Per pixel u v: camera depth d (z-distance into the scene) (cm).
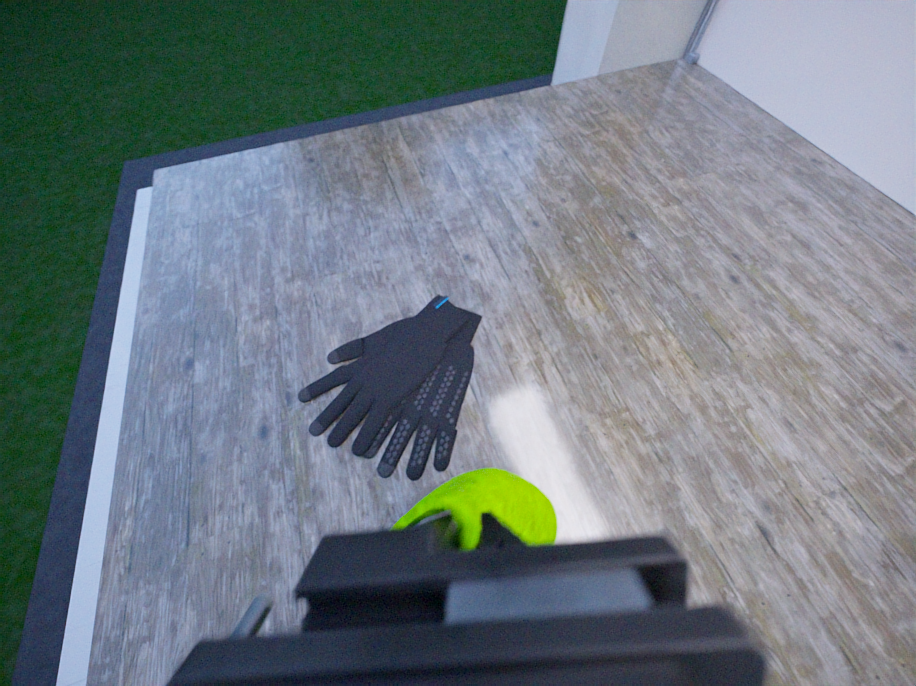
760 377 46.4
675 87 81.9
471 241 59.6
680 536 37.8
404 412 44.5
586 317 51.6
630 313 51.8
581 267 56.3
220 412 45.9
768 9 70.6
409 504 40.0
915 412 43.6
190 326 52.6
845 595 34.9
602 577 7.3
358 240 60.4
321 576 8.0
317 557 8.5
